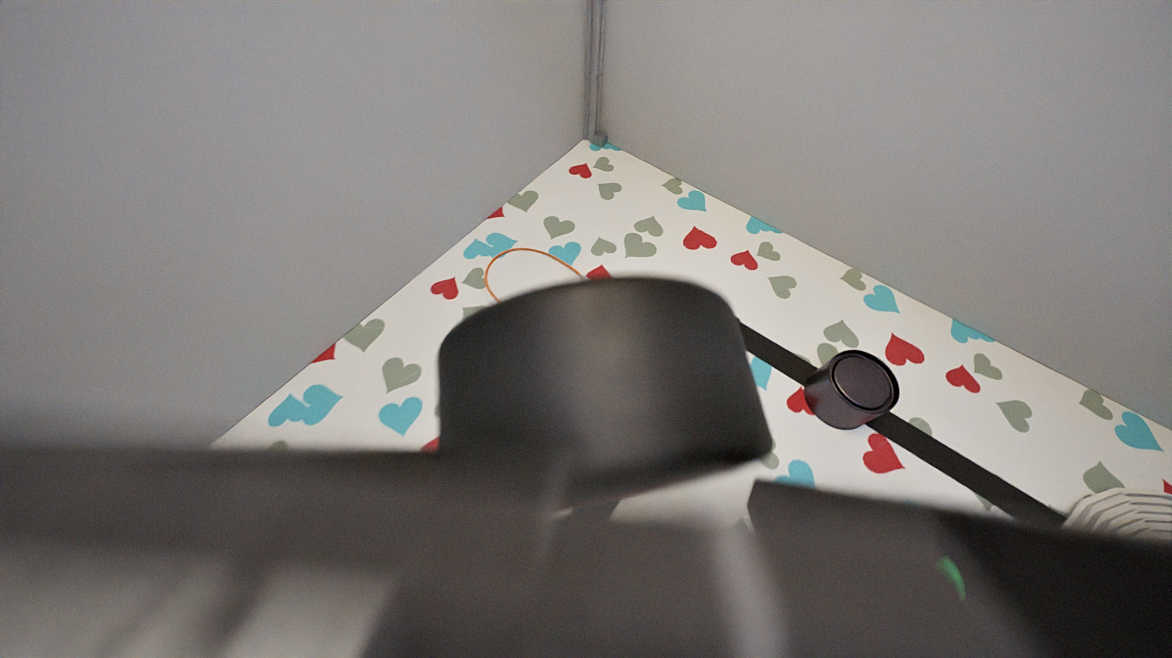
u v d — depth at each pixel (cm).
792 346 54.3
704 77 55.5
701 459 7.8
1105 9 32.6
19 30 22.4
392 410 48.3
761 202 63.2
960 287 53.7
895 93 44.2
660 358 8.3
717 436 8.1
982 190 45.3
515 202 65.9
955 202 47.6
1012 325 53.0
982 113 41.1
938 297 56.4
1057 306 48.5
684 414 8.0
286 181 37.5
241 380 44.5
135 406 37.3
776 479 10.3
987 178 44.4
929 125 44.3
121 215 29.7
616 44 60.1
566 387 8.0
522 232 62.8
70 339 31.1
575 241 62.2
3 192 24.9
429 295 56.5
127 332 33.8
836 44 44.5
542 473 7.6
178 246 33.5
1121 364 48.5
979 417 50.1
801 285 59.3
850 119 48.4
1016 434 49.2
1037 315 50.4
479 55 47.0
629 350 8.2
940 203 48.6
